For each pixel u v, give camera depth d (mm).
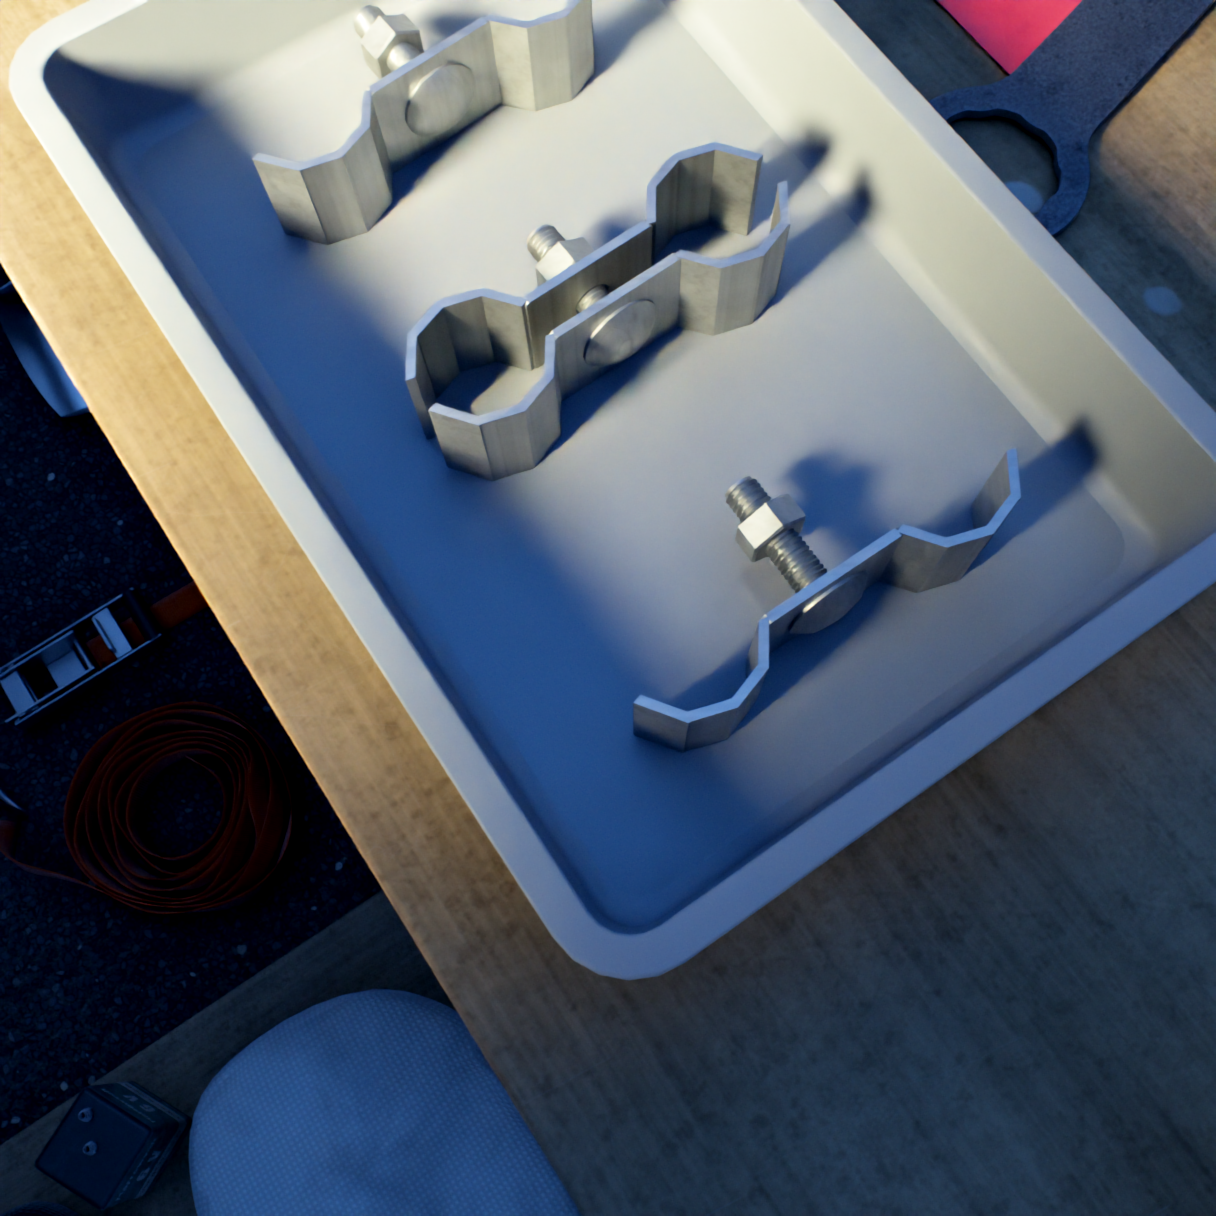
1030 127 447
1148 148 450
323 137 448
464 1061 958
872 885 369
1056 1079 352
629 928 349
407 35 429
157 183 442
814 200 439
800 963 362
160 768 1257
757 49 442
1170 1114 349
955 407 413
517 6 466
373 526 401
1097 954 362
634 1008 358
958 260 408
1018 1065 353
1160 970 361
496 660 386
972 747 331
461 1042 969
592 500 403
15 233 440
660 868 366
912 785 328
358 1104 937
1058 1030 356
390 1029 964
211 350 369
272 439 360
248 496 408
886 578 390
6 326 1395
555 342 378
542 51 425
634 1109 349
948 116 447
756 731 379
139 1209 1010
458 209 438
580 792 373
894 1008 358
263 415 368
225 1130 941
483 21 414
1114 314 372
